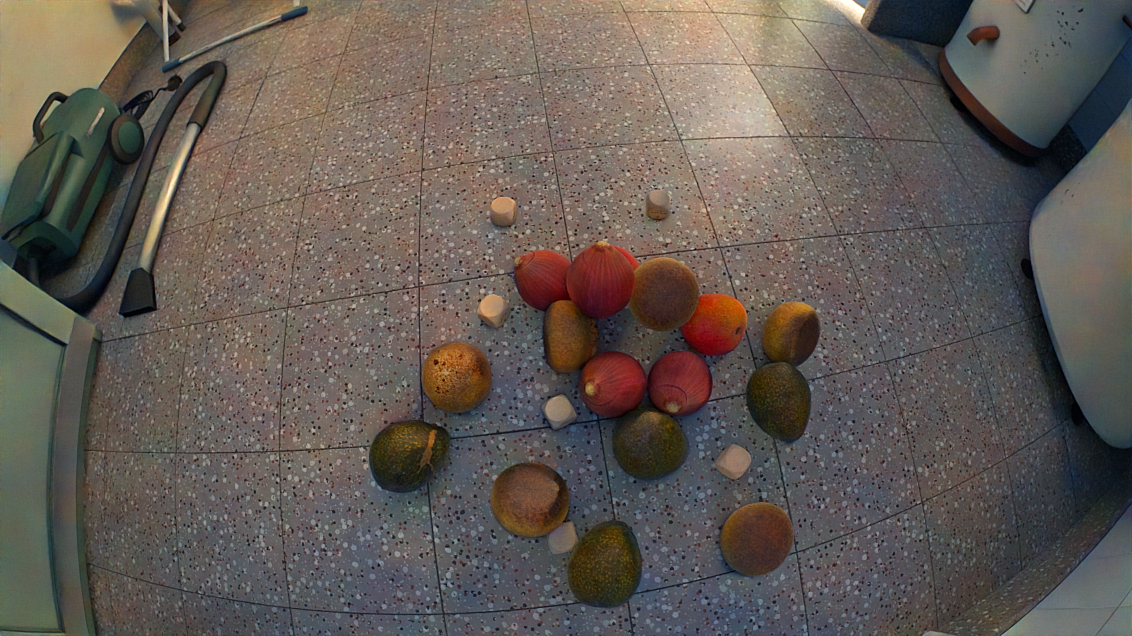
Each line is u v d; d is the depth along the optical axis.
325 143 0.706
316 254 0.613
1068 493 0.428
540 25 0.829
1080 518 0.404
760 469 0.492
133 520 0.439
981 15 0.591
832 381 0.532
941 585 0.409
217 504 0.464
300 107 0.753
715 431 0.512
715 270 0.596
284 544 0.451
